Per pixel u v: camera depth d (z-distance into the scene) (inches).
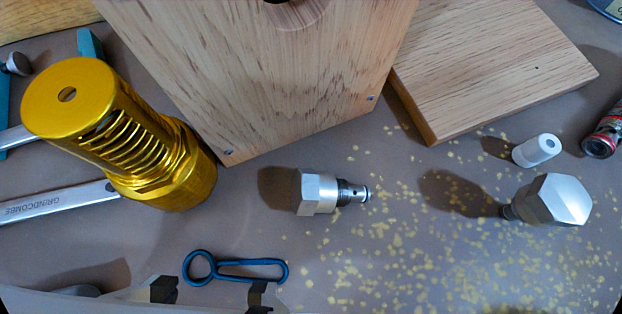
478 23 11.18
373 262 8.38
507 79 10.13
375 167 9.55
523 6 11.62
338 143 9.87
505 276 8.26
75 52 11.29
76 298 4.92
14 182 9.15
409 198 9.15
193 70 5.04
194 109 6.02
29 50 11.33
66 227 8.62
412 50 10.58
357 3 5.26
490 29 11.07
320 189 7.88
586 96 10.80
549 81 10.13
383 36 6.54
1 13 10.09
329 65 6.68
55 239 8.48
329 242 8.59
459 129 9.31
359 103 9.29
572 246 8.60
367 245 8.57
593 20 12.46
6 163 9.40
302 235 8.66
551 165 9.65
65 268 8.16
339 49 6.29
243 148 8.66
